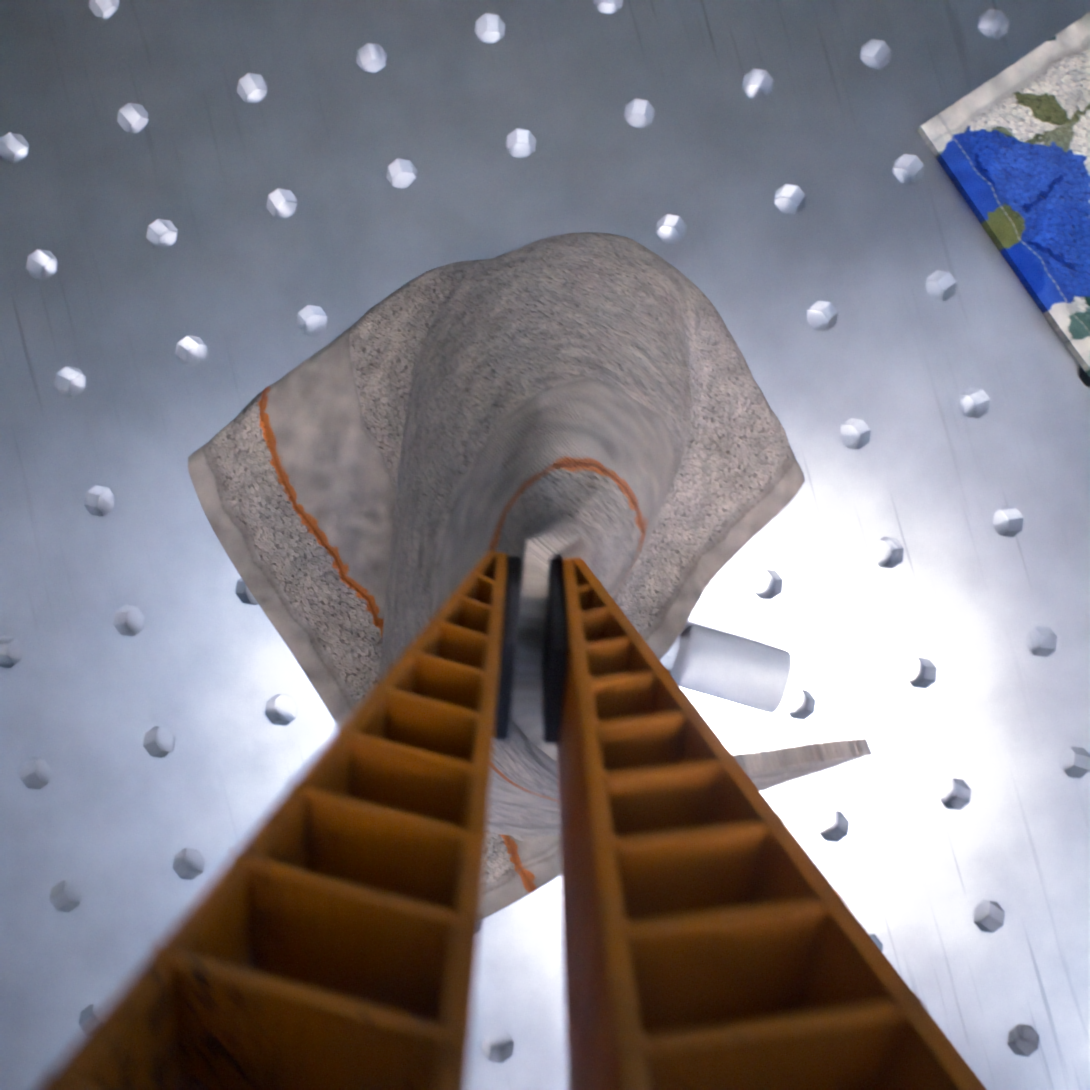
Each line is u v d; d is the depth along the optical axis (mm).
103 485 385
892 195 391
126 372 387
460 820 84
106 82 392
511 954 378
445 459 231
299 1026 56
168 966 57
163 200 390
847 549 385
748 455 375
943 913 379
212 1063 59
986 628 384
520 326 256
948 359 388
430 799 84
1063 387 388
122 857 379
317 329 400
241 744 381
